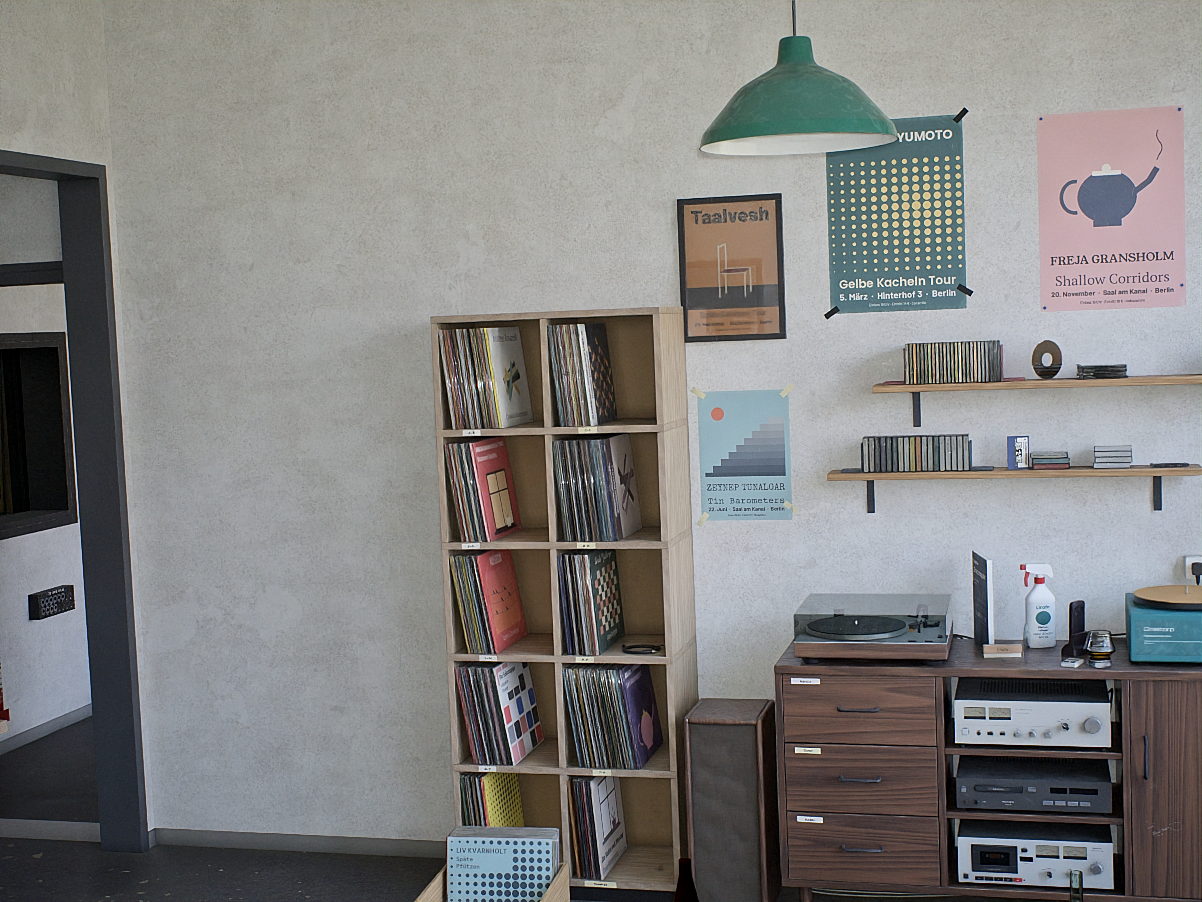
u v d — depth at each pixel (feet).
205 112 18.315
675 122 16.949
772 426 16.951
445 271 17.738
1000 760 15.855
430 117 17.635
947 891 15.358
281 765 18.755
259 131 18.165
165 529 18.886
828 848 15.619
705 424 17.133
